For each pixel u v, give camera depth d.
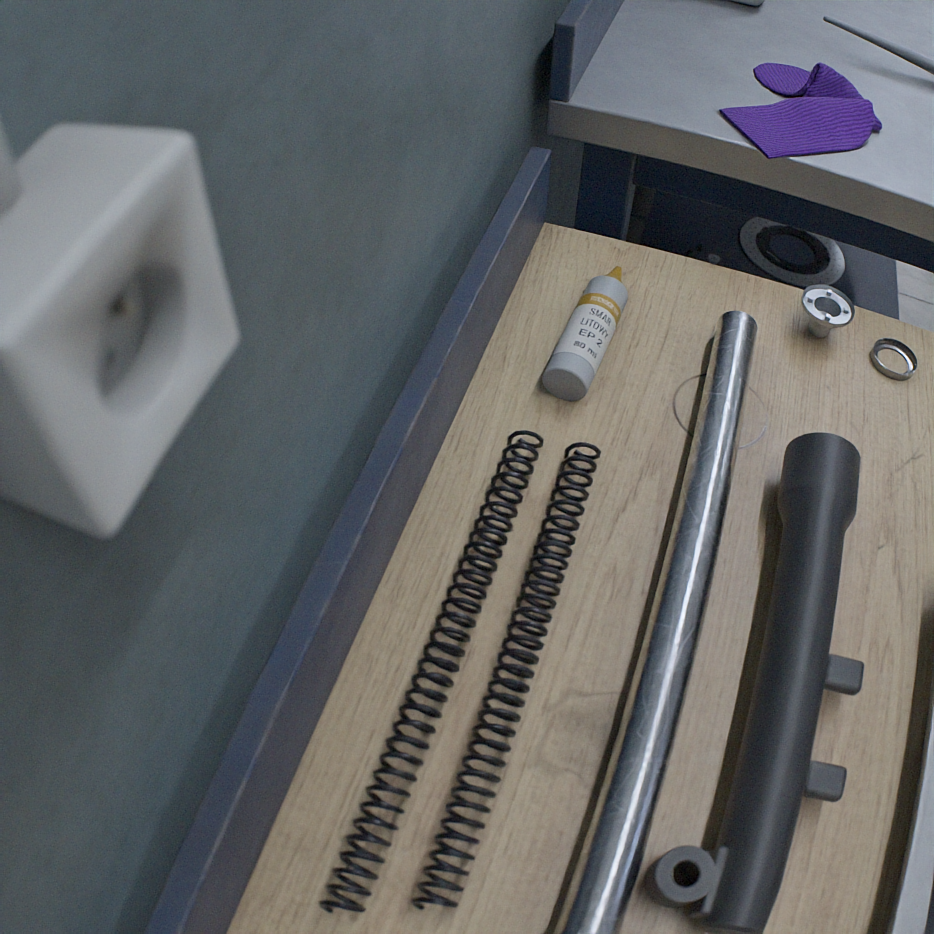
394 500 0.518
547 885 0.431
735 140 0.678
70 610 0.272
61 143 0.189
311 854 0.438
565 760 0.475
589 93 0.714
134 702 0.332
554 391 0.629
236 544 0.399
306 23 0.308
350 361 0.483
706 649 0.516
